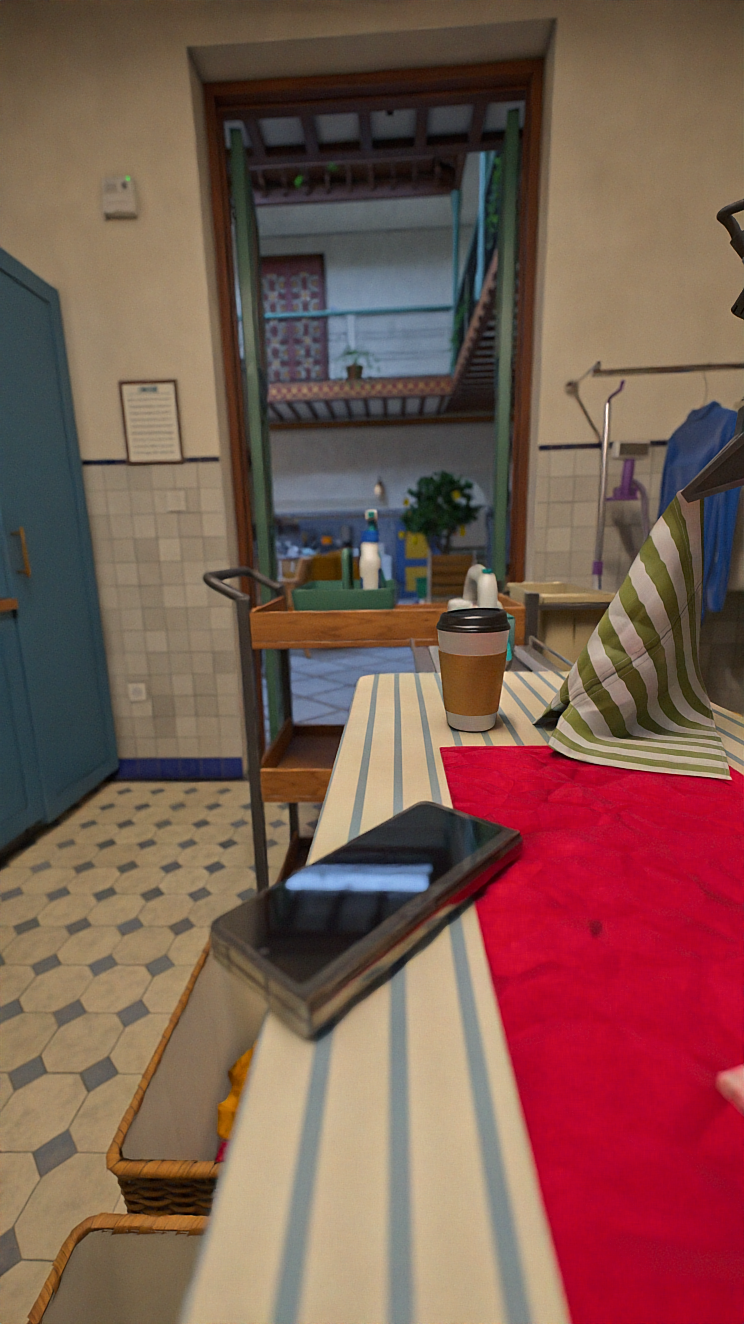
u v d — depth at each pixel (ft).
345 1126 0.555
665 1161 0.514
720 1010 0.673
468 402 31.918
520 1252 0.457
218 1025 3.480
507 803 1.207
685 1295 0.427
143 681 8.419
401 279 32.629
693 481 1.423
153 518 7.914
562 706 1.621
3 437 6.271
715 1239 0.459
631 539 7.651
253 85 7.265
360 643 3.761
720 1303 0.423
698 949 0.771
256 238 9.528
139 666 8.374
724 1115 0.554
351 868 0.901
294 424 34.527
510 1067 0.609
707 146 6.719
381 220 31.197
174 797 8.027
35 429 6.826
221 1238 0.472
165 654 8.316
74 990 4.565
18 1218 3.046
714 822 1.109
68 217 7.206
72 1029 4.198
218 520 7.874
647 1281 0.435
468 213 30.785
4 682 6.214
